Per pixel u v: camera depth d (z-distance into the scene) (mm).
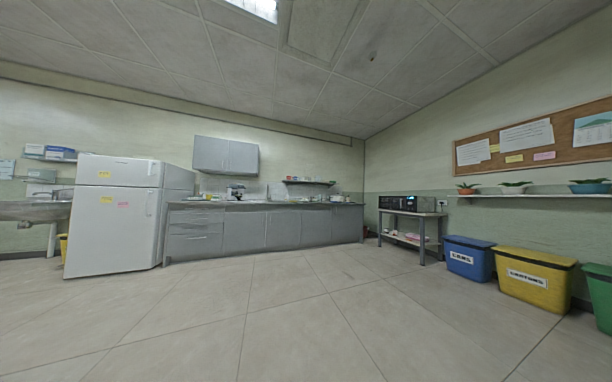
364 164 2730
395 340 618
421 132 1749
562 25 909
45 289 879
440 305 833
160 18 928
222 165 1557
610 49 795
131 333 618
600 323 686
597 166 810
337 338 620
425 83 1387
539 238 967
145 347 563
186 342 587
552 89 952
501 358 558
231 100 1708
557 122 922
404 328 677
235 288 936
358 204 1883
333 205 1787
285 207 1561
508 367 528
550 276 802
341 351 568
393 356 555
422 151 1726
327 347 582
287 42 1045
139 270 1123
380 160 2353
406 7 844
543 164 961
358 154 2693
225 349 564
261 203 1432
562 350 595
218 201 1337
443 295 922
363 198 2702
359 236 1923
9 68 1267
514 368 526
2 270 1072
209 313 733
